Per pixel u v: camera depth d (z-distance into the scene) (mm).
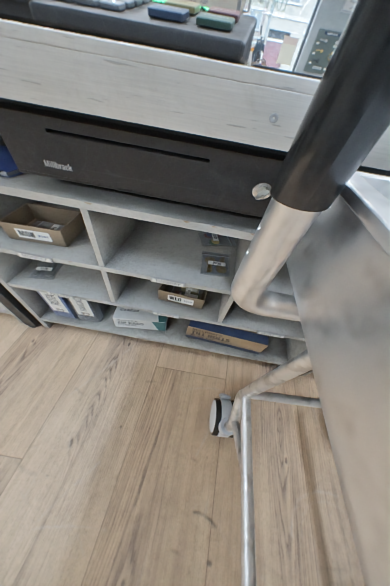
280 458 626
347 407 88
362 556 70
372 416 77
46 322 783
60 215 524
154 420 650
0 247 460
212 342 764
